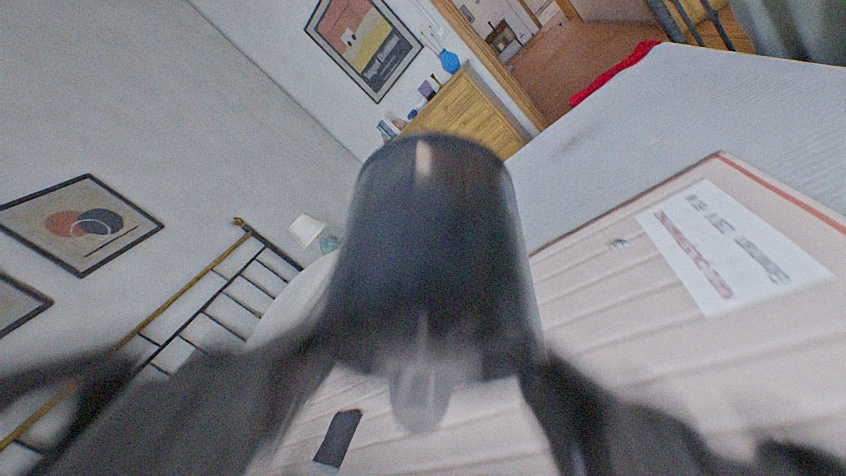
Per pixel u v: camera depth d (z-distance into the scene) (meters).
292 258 2.004
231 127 2.244
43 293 1.189
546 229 0.696
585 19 4.446
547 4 10.073
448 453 0.480
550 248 0.631
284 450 0.928
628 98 0.823
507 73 2.440
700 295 0.366
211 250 1.688
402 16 2.376
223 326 1.505
